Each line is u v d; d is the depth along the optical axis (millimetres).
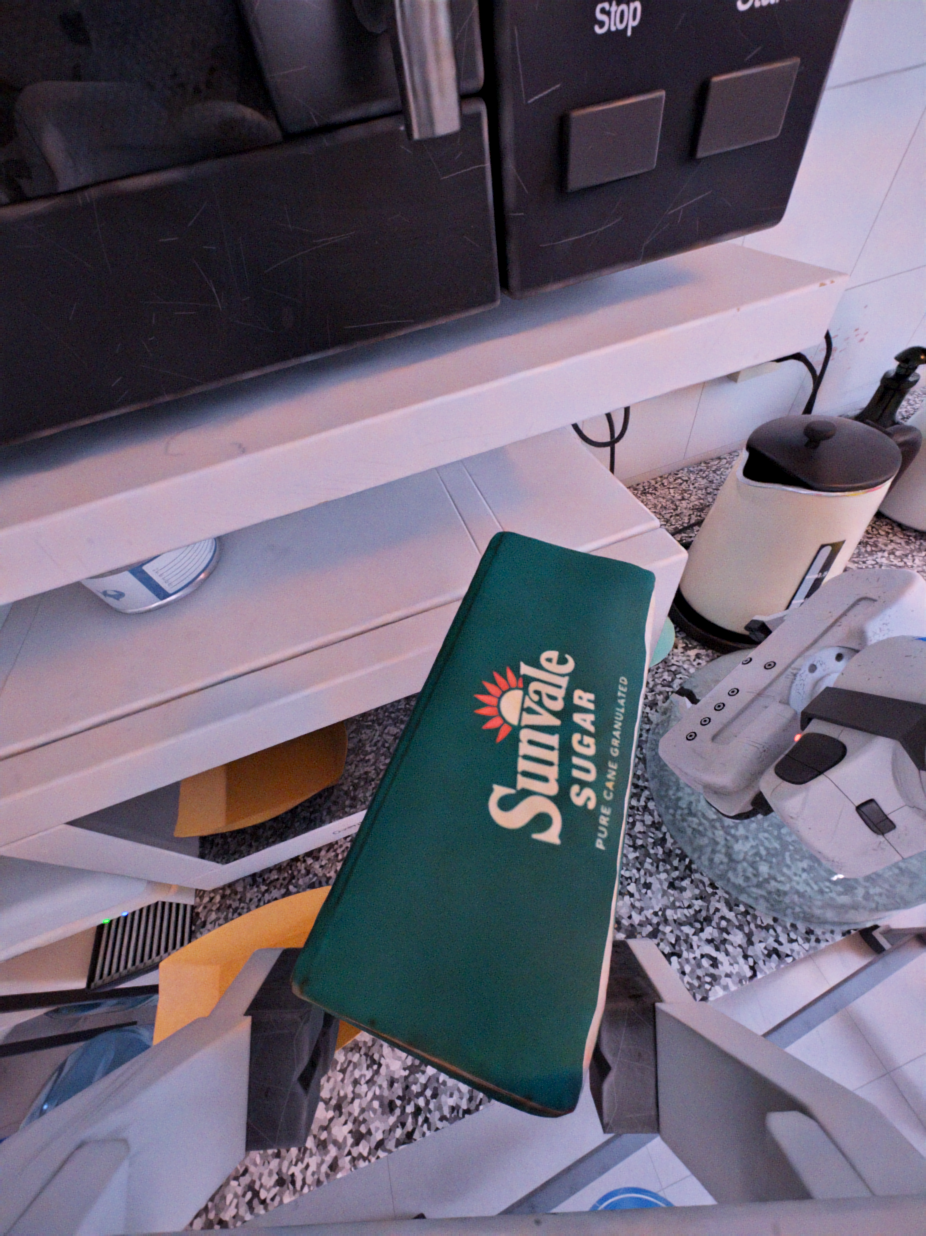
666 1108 61
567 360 152
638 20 111
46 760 235
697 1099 57
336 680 241
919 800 191
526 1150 881
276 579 297
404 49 77
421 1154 898
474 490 328
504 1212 719
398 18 74
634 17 110
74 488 143
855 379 735
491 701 75
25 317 114
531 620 86
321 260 125
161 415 170
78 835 270
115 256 111
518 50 108
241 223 114
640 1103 62
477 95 123
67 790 233
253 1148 60
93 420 135
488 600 88
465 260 136
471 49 106
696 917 366
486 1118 916
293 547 316
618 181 134
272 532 331
